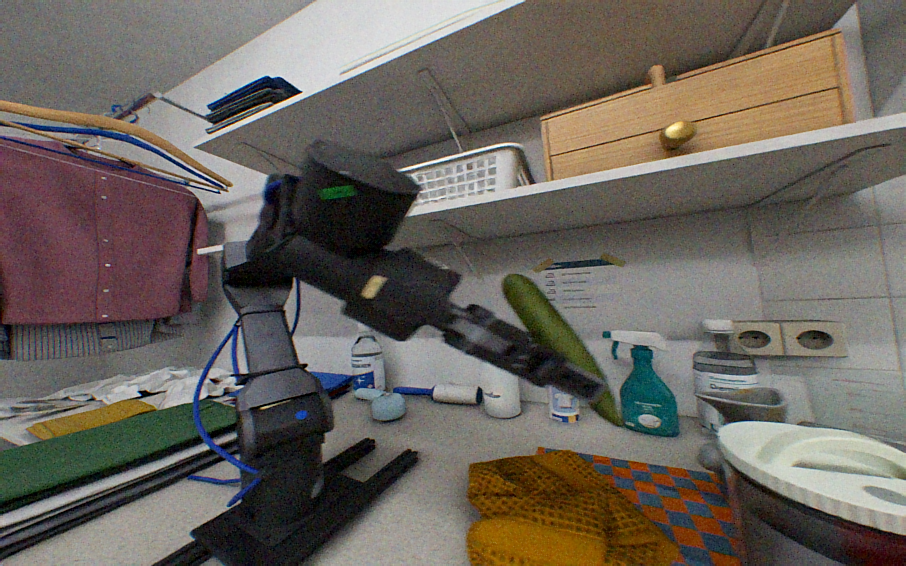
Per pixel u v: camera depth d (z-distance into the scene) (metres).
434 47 0.450
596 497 0.284
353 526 0.300
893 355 0.427
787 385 0.471
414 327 0.161
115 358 1.414
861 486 0.164
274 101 0.609
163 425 0.491
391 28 0.787
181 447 0.436
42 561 0.275
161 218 0.897
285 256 0.164
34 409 0.713
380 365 0.704
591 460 0.396
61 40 0.991
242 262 0.356
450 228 0.531
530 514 0.265
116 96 1.258
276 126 0.628
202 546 0.266
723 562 0.241
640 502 0.313
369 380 0.680
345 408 0.636
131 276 0.824
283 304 0.417
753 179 0.363
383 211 0.141
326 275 0.165
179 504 0.347
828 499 0.158
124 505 0.350
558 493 0.319
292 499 0.281
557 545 0.239
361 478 0.381
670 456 0.397
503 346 0.134
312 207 0.137
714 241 0.510
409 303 0.157
